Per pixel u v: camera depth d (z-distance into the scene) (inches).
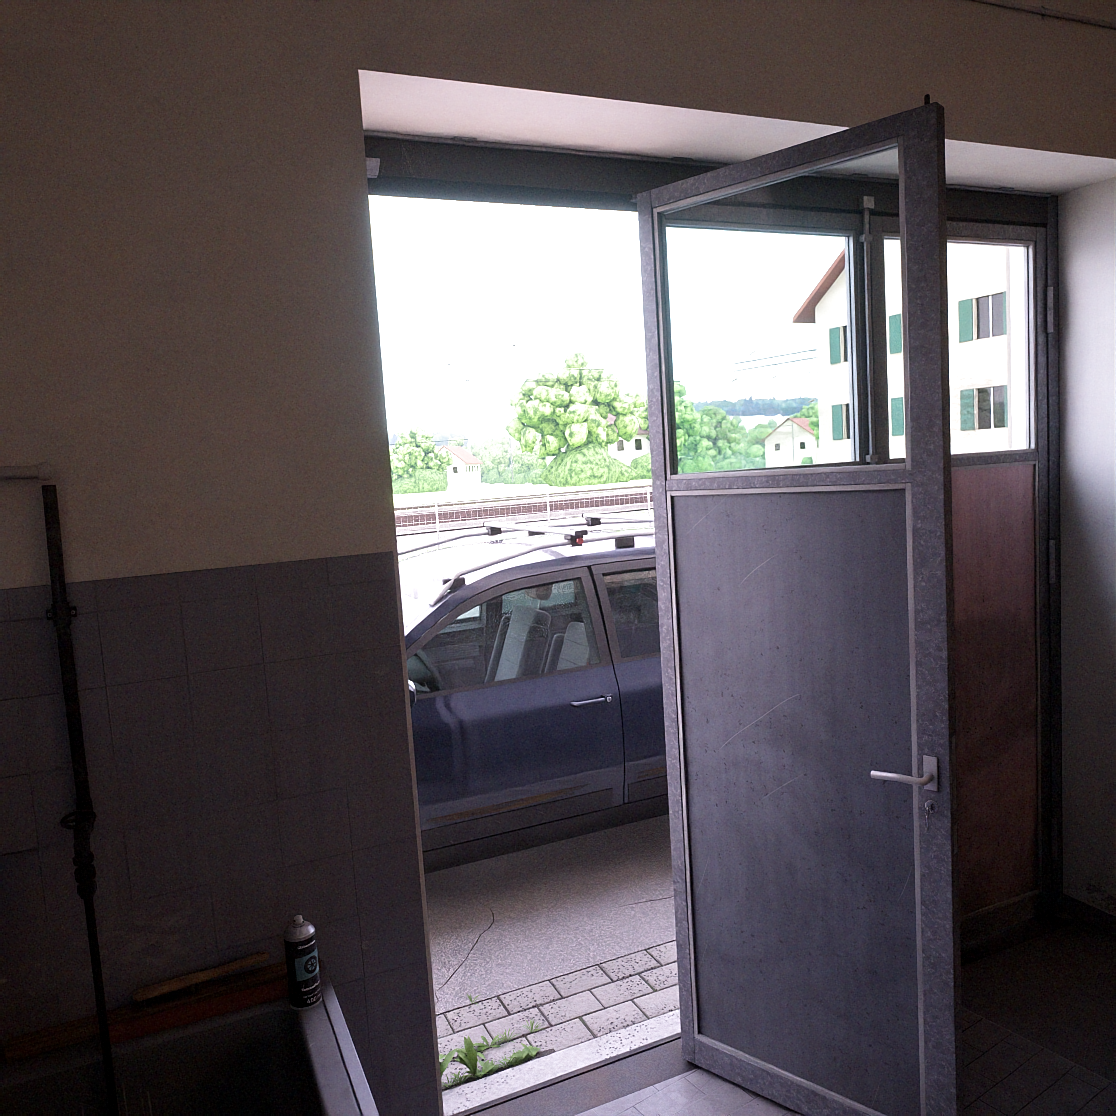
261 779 76.89
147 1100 70.03
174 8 70.58
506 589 157.29
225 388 73.95
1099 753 134.11
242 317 74.12
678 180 105.39
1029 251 130.88
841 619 91.79
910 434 84.55
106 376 70.35
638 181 103.27
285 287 75.34
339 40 75.79
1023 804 137.80
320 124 75.61
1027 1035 113.42
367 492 79.27
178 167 71.44
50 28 67.30
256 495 75.49
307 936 72.49
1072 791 138.82
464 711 147.93
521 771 151.76
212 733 75.02
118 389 70.75
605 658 160.04
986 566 131.18
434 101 84.21
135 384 71.22
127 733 72.37
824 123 96.72
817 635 93.77
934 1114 90.89
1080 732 136.60
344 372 77.78
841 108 97.45
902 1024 92.56
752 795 101.37
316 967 73.26
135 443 71.50
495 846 152.75
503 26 81.50
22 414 68.22
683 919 109.45
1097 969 126.39
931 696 86.12
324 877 79.67
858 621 90.61
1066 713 138.43
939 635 84.94
